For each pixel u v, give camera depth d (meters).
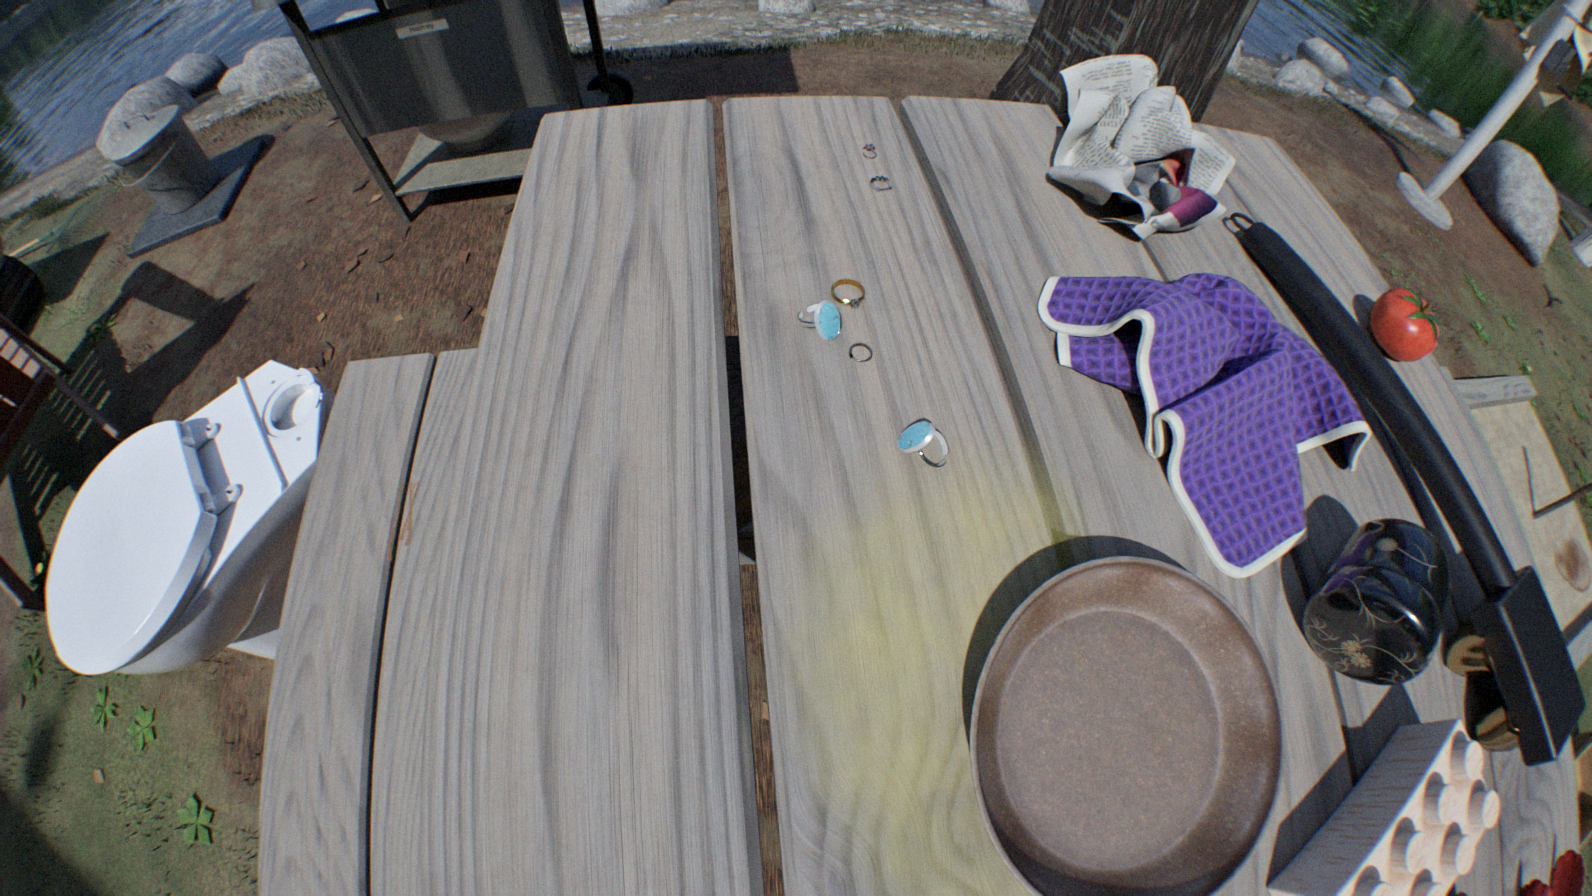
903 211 0.342
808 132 0.383
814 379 0.279
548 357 0.284
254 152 1.627
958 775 0.192
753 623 0.918
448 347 1.192
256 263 1.357
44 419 1.088
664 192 0.348
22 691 0.713
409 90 1.063
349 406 0.624
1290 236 0.356
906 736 0.200
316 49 0.919
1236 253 0.340
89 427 1.078
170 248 1.426
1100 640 0.210
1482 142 1.333
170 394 1.131
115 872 0.579
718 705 0.206
